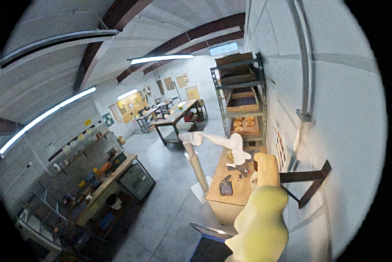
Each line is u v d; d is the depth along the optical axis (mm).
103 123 1900
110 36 860
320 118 133
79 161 1409
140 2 601
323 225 56
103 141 1879
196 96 6314
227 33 3304
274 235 63
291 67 234
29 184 495
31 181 545
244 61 718
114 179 1437
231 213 763
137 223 1432
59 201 877
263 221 86
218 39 3664
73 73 1617
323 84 107
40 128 832
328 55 70
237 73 1176
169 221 1405
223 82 938
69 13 363
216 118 4064
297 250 81
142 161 3130
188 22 1878
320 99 126
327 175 93
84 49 1160
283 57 274
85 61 1470
